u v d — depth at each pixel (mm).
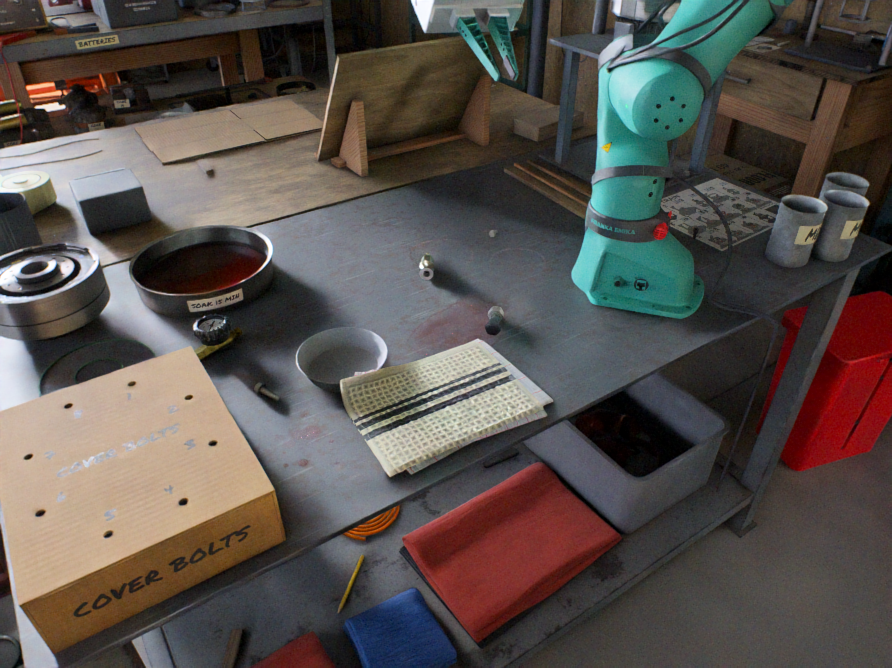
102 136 1728
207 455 724
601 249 1082
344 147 1545
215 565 694
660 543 1563
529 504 1615
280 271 1192
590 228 1095
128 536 639
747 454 2007
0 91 4208
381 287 1151
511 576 1454
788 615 1587
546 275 1185
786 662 1495
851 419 1861
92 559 618
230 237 1232
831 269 1208
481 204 1412
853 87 2166
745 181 2904
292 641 1314
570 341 1031
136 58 3039
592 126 1798
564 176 1509
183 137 1701
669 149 3562
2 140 2535
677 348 1018
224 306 1075
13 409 779
